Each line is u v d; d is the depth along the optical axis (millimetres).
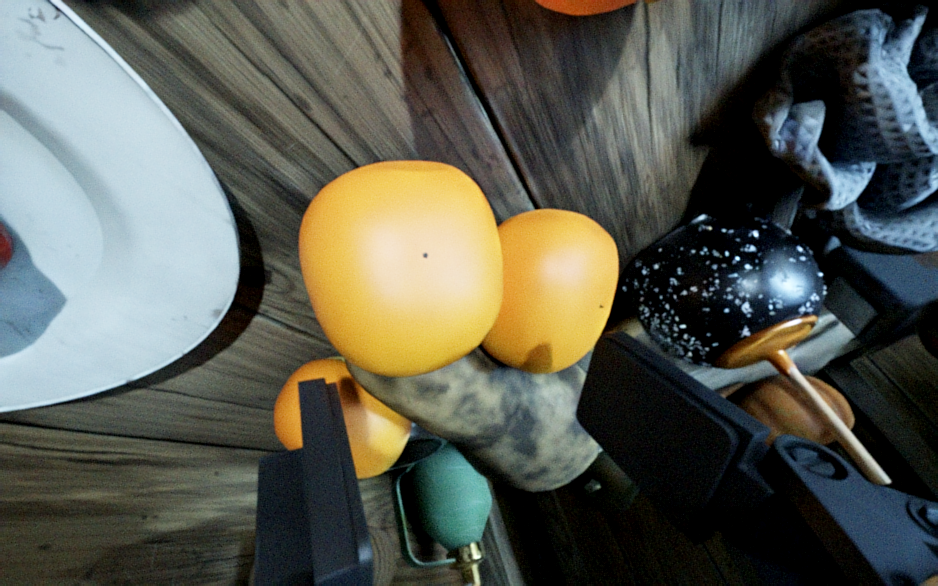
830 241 278
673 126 174
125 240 131
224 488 274
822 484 70
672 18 137
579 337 162
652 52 144
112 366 168
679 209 224
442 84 132
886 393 732
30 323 152
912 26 142
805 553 77
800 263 208
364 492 387
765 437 79
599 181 188
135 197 117
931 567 58
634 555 804
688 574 758
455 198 124
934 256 257
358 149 141
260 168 137
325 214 116
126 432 242
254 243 161
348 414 199
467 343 128
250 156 133
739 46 153
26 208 121
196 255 137
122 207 119
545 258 150
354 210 114
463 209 124
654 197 209
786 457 75
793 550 78
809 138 162
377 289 113
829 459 78
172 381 216
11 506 187
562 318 154
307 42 113
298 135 132
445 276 118
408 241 115
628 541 817
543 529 869
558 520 795
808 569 78
